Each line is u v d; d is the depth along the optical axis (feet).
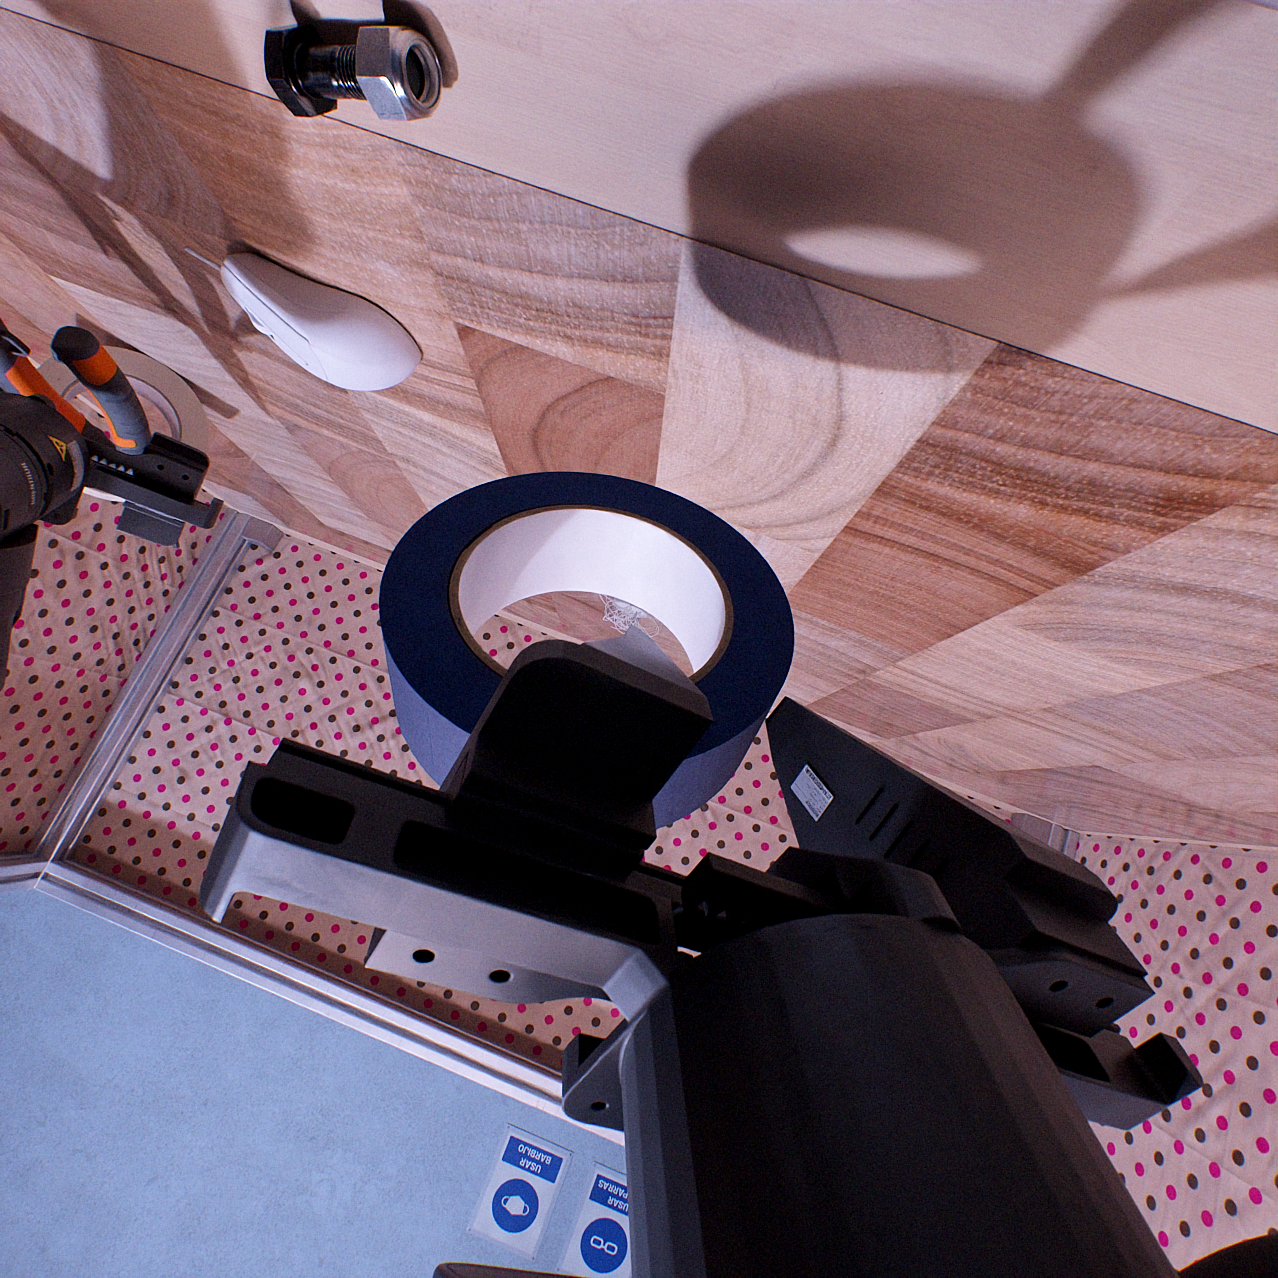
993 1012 0.259
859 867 0.324
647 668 0.336
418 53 0.674
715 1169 0.225
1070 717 1.785
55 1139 5.837
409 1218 5.751
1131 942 2.684
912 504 1.122
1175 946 2.485
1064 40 0.490
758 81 0.595
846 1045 0.236
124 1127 5.869
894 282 0.736
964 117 0.561
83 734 3.177
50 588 2.738
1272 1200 1.884
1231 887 2.358
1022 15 0.486
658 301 0.896
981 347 0.770
